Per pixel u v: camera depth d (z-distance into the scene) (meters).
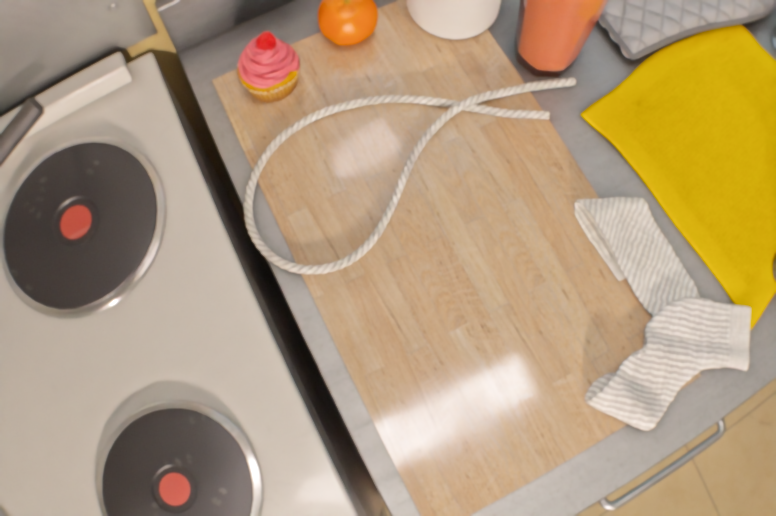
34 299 0.606
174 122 0.671
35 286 0.610
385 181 0.659
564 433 0.583
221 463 0.560
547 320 0.615
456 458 0.579
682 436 0.580
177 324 0.606
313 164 0.666
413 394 0.596
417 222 0.646
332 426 0.876
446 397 0.595
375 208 0.650
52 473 0.563
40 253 0.621
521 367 0.602
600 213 0.622
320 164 0.665
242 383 0.590
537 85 0.683
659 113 0.679
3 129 0.588
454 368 0.603
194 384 0.589
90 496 0.557
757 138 0.671
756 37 0.718
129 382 0.590
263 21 0.722
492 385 0.598
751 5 0.699
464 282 0.627
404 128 0.677
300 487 0.562
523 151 0.668
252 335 0.603
